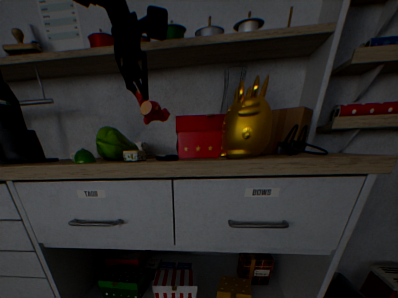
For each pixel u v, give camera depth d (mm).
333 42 612
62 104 940
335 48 618
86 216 575
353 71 734
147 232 577
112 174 489
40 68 788
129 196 531
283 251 575
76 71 829
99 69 817
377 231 1052
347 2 571
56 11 778
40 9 780
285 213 503
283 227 484
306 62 772
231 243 562
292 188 473
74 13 774
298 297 741
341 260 1157
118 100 906
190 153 566
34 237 637
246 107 418
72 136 1003
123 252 1036
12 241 653
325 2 667
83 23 786
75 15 777
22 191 561
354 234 1074
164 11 474
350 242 1098
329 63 636
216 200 508
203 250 605
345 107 740
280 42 655
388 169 416
